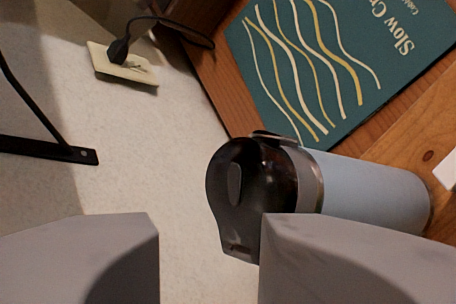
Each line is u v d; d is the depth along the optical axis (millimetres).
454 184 418
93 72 741
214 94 867
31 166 534
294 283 69
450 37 552
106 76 756
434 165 504
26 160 535
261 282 95
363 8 649
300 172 348
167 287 532
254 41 799
